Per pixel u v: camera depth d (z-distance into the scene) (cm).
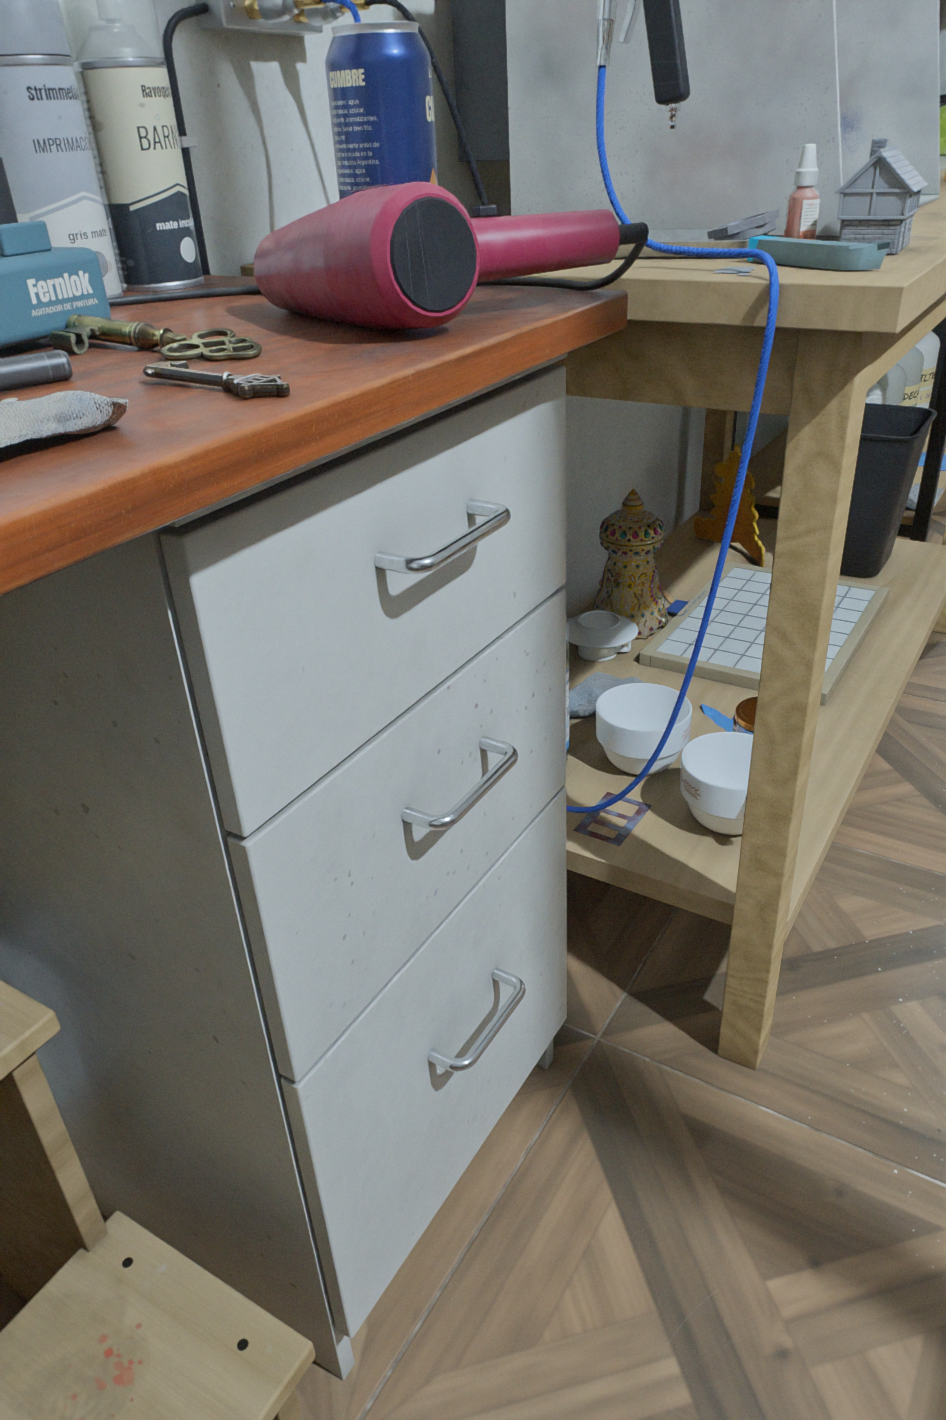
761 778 90.1
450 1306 88.0
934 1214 93.2
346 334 57.7
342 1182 70.9
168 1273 69.3
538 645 78.1
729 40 83.0
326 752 57.1
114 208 75.3
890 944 123.3
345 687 57.2
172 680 49.2
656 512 201.0
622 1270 90.0
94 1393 62.9
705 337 75.8
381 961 68.3
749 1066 108.1
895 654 150.4
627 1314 86.7
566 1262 90.9
